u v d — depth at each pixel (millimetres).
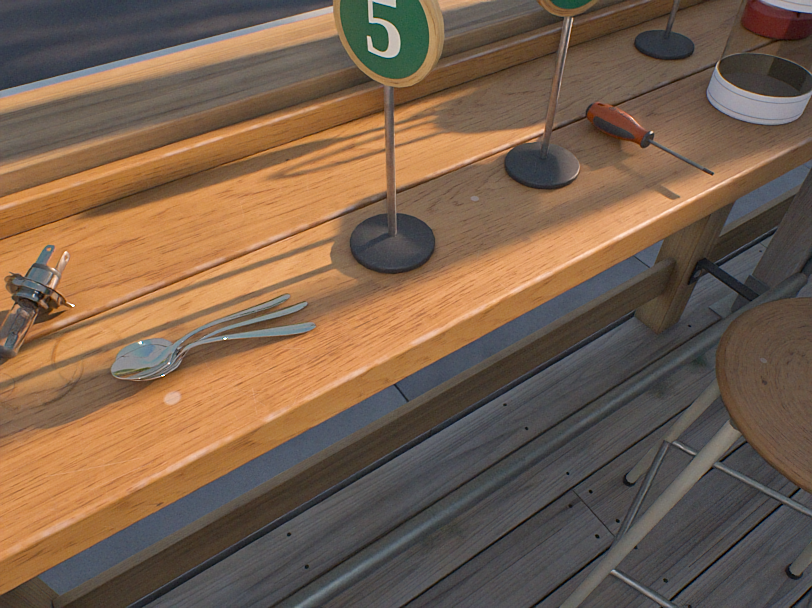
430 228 538
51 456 396
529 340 1423
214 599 1290
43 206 537
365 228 534
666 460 1509
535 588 1307
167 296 491
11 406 421
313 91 637
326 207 567
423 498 1441
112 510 382
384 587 1307
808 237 1549
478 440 1545
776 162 632
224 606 1281
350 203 571
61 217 551
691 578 1323
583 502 1441
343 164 612
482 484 1132
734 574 1327
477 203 572
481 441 1543
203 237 538
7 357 441
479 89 713
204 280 503
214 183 591
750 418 746
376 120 667
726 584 1313
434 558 1348
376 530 1390
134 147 568
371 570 1041
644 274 1570
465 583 1313
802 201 1524
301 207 567
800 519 1410
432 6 369
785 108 649
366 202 575
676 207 570
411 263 508
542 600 1319
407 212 563
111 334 464
